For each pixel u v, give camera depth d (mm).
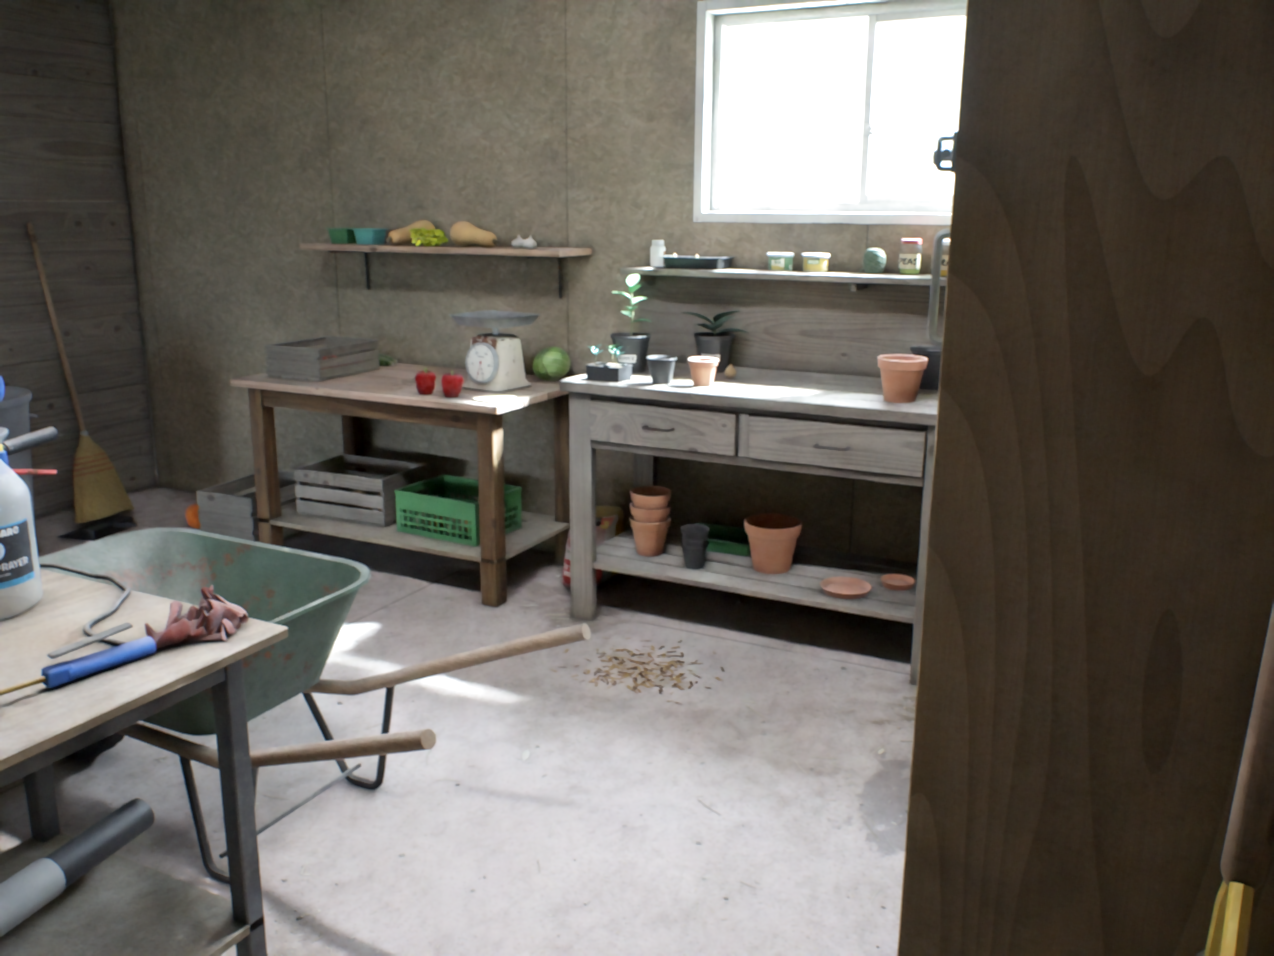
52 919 1943
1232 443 1005
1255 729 871
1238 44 939
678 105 4029
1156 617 1068
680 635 3821
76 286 5253
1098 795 1130
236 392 5392
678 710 3251
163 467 5756
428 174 4601
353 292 4920
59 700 1583
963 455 1121
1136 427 1040
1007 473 1104
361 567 2756
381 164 4701
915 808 1228
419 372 4036
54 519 5186
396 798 2761
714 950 2202
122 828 2046
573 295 4401
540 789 2807
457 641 3758
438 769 2904
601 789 2808
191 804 2439
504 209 4466
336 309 4986
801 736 3095
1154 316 1013
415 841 2574
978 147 1053
